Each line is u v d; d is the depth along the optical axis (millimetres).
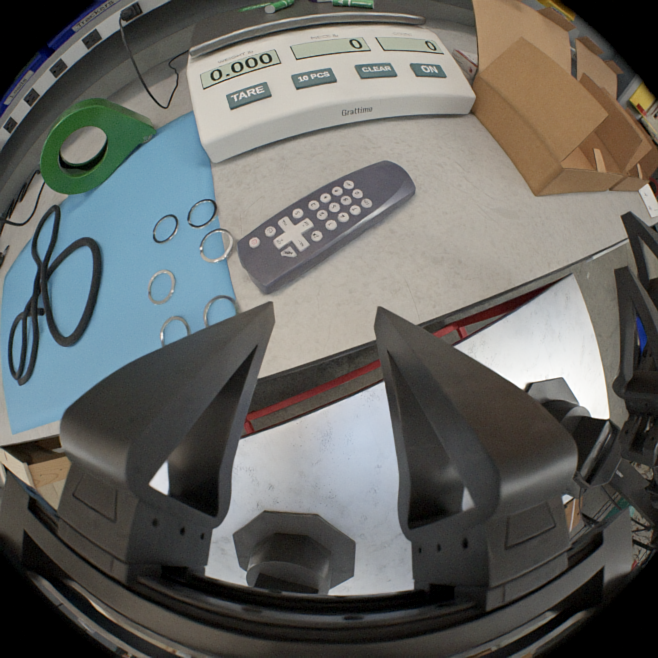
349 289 197
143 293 203
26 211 258
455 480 59
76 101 234
